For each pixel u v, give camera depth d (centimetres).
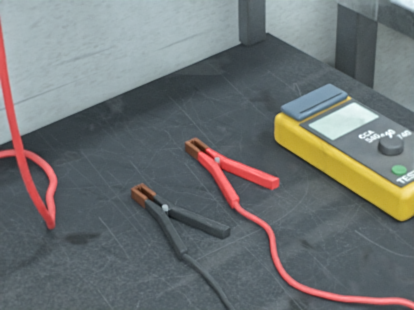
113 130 119.7
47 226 106.0
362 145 109.2
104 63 124.5
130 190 110.5
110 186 111.1
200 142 115.1
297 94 124.8
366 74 146.8
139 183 111.4
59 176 112.8
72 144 117.6
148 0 124.6
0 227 106.1
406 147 108.7
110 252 102.5
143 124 120.5
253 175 110.4
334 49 149.8
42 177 112.8
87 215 107.3
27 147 117.4
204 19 131.5
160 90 126.3
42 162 113.4
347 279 98.4
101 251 102.7
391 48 157.9
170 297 97.1
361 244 102.4
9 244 103.9
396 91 163.4
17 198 109.9
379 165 106.3
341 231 104.1
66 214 107.5
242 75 128.6
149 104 123.9
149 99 124.8
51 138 118.7
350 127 111.9
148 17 125.7
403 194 103.1
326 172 111.1
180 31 129.9
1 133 119.5
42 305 96.7
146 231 105.0
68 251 102.8
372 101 123.1
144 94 125.7
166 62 130.7
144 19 125.5
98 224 106.1
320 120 113.1
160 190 110.3
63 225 106.1
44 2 115.5
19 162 90.7
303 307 95.6
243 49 133.8
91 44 122.1
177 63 131.9
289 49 133.4
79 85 123.6
